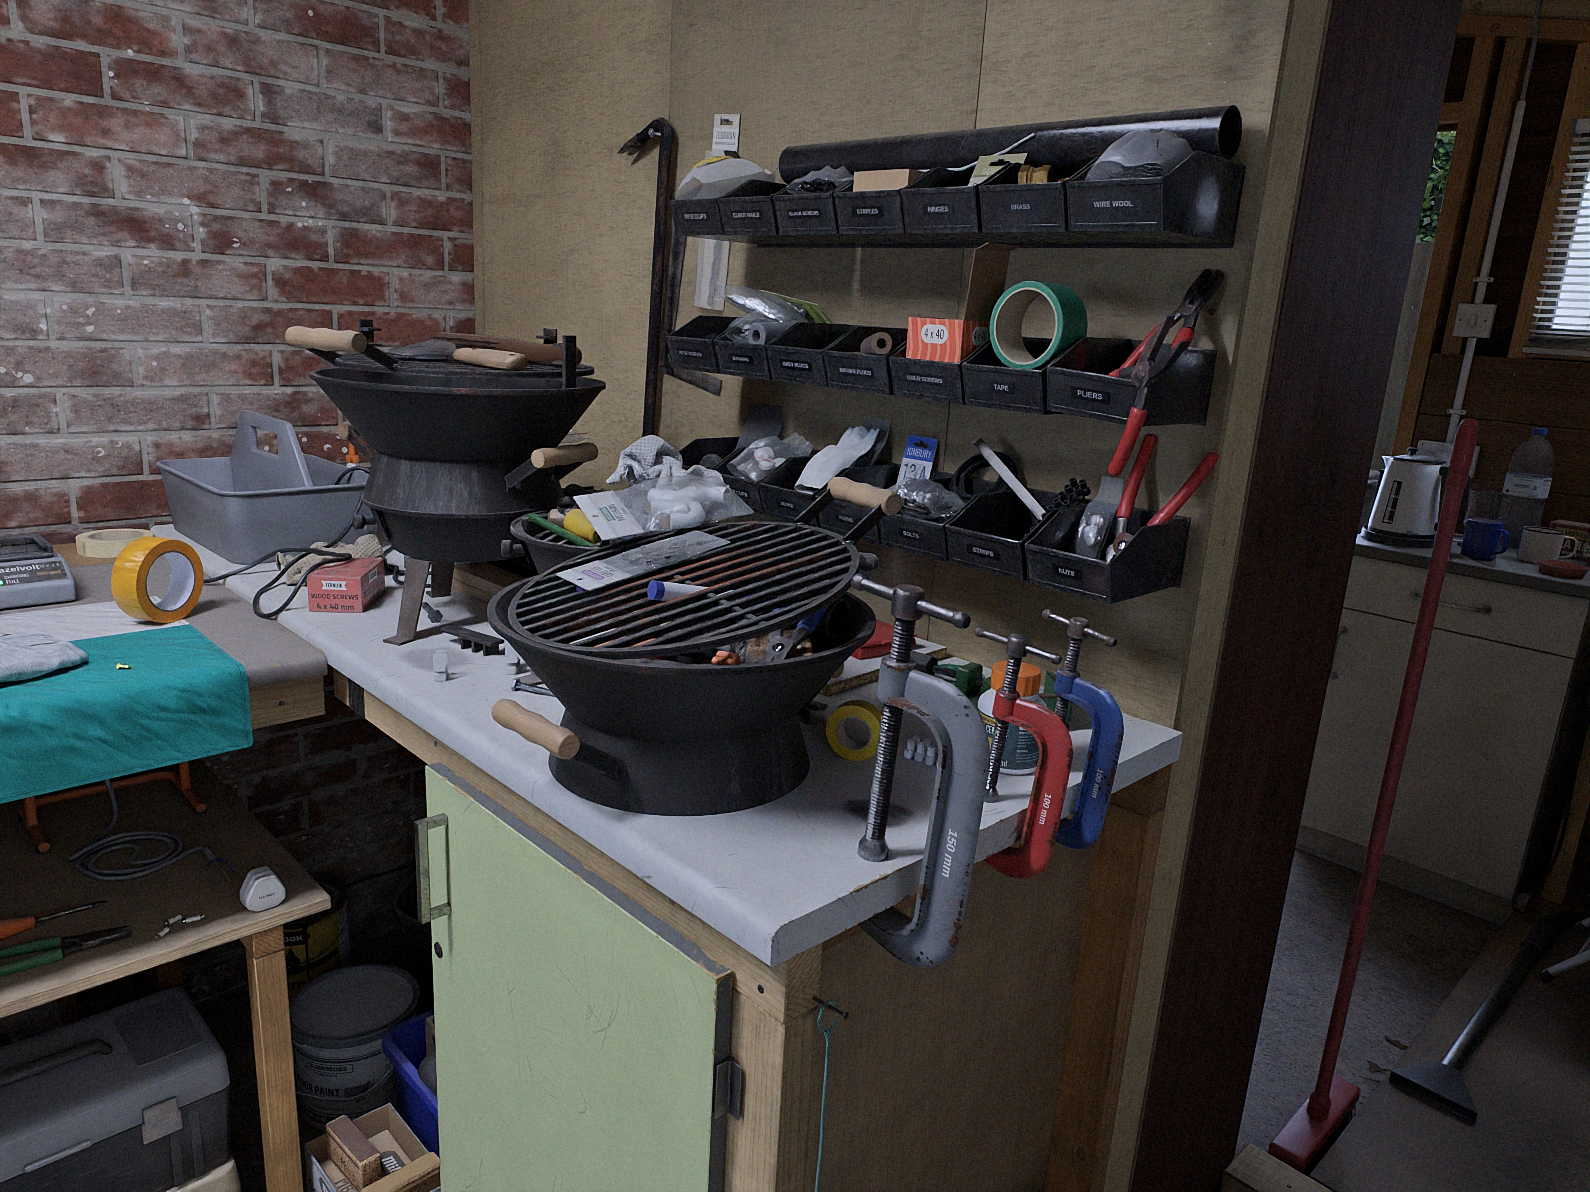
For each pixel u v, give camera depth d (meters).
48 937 1.310
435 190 2.087
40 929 1.324
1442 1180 1.722
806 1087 0.849
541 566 1.220
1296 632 1.401
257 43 1.818
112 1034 1.462
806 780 1.012
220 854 1.520
